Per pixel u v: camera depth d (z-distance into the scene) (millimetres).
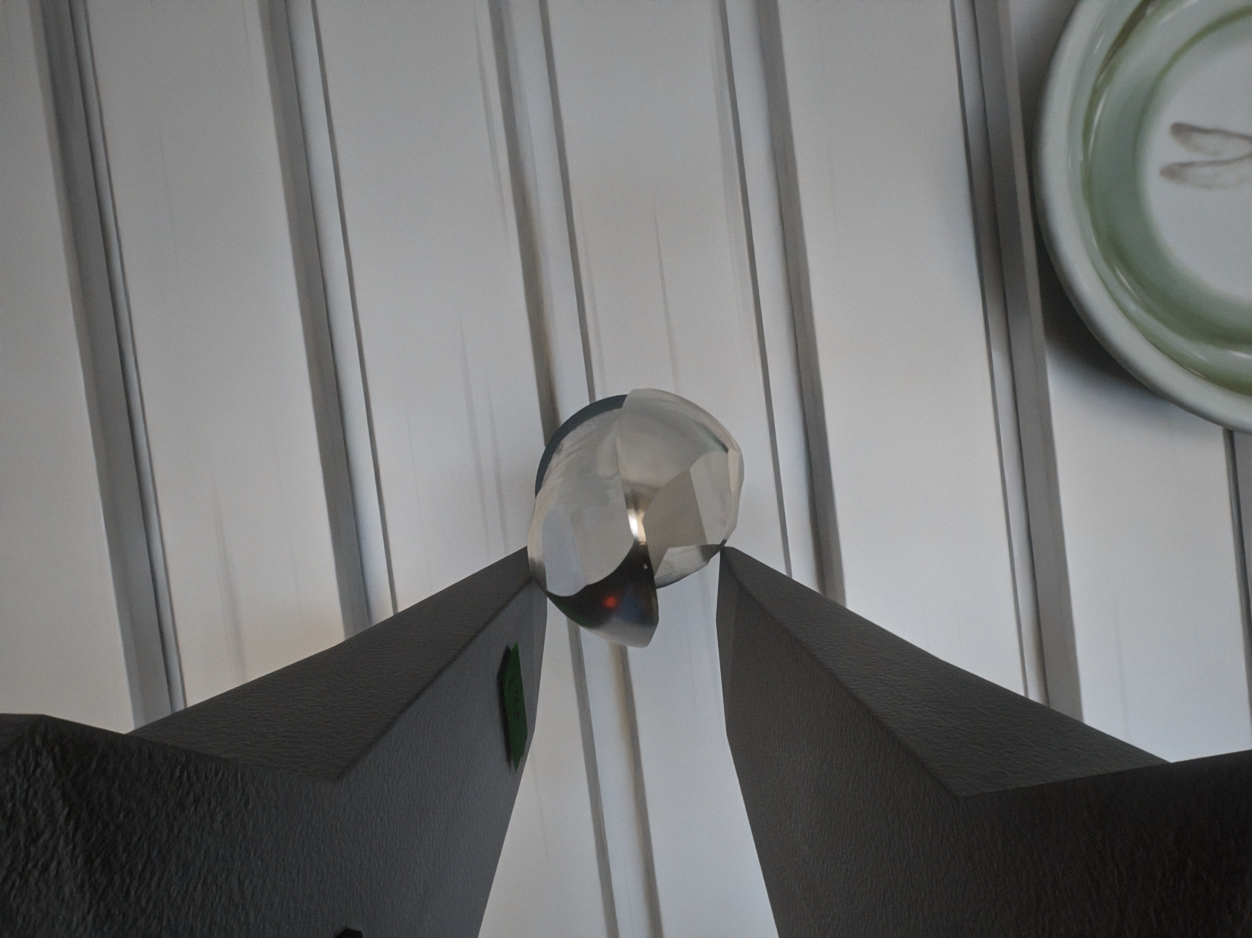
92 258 165
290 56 167
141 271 159
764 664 77
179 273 159
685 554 67
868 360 159
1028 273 160
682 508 62
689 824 162
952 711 55
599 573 61
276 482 160
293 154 162
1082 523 160
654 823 162
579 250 158
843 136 158
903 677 61
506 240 158
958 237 158
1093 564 160
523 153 170
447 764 62
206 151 158
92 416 160
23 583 161
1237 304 150
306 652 161
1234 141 149
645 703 162
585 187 158
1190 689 161
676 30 157
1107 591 161
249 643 161
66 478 160
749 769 82
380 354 159
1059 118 134
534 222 170
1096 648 161
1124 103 148
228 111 158
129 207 158
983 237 170
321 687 56
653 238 158
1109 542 160
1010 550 161
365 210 158
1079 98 142
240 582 161
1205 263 150
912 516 160
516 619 79
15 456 160
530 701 87
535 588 87
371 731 50
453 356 159
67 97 163
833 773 61
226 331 159
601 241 158
